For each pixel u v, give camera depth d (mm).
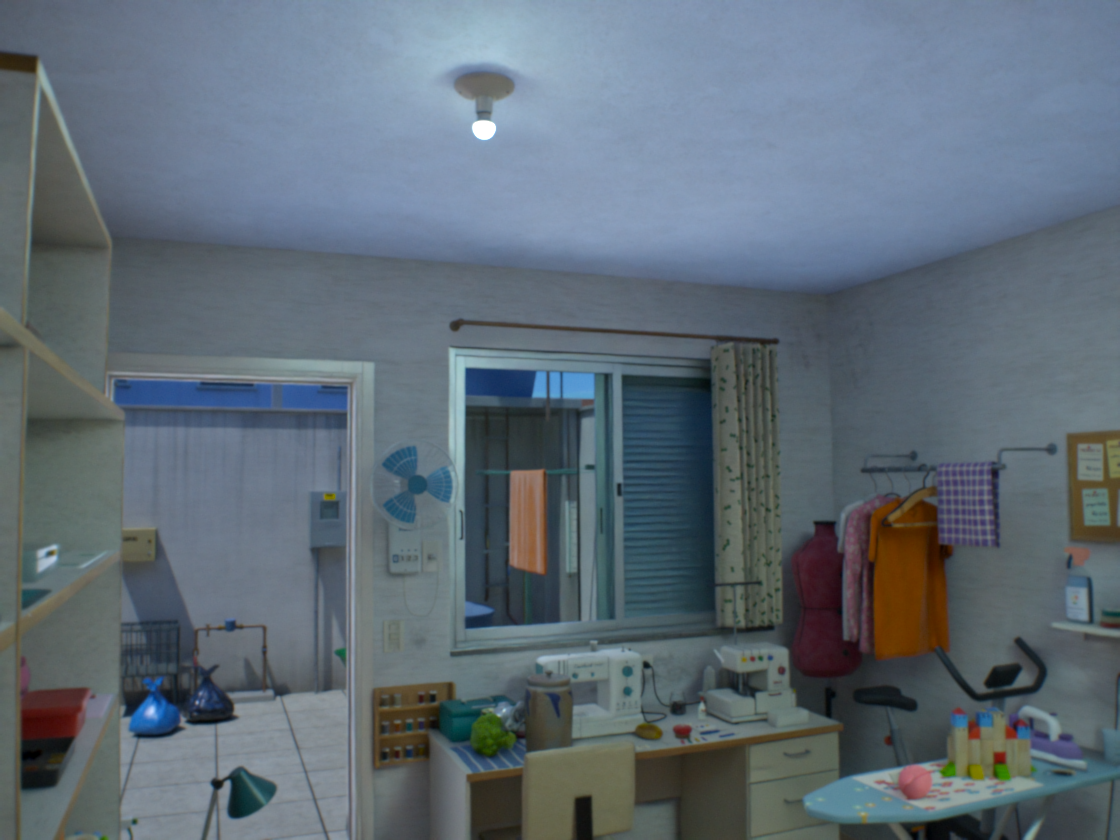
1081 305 2978
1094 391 2927
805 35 1768
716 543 3873
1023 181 2633
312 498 7222
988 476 2999
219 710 6281
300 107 2093
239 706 6778
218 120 2157
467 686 3498
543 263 3635
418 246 3355
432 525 3263
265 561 7213
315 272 3399
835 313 4209
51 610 1067
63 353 1538
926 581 3389
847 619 3366
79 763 1368
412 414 3497
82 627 1840
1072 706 2968
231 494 7155
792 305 4192
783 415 4128
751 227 3134
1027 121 2184
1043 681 3018
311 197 2761
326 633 7346
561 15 1691
